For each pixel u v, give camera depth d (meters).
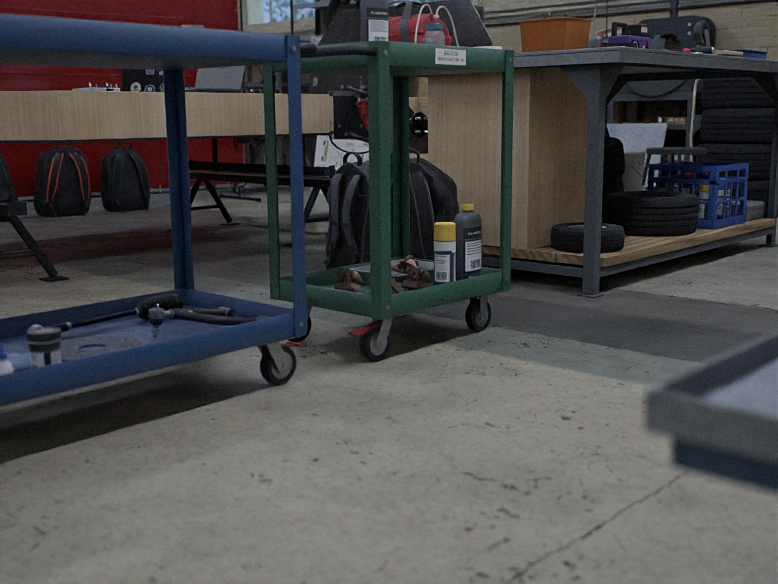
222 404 2.168
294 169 2.199
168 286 3.690
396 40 3.795
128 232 5.442
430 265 3.028
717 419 0.738
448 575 1.353
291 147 2.184
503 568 1.372
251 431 1.980
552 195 3.703
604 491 1.648
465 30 6.986
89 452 1.866
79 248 4.793
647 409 0.778
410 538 1.472
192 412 2.112
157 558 1.415
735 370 0.904
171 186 2.539
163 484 1.699
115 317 2.349
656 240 3.831
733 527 1.501
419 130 4.976
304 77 9.531
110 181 6.550
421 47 2.443
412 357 2.571
